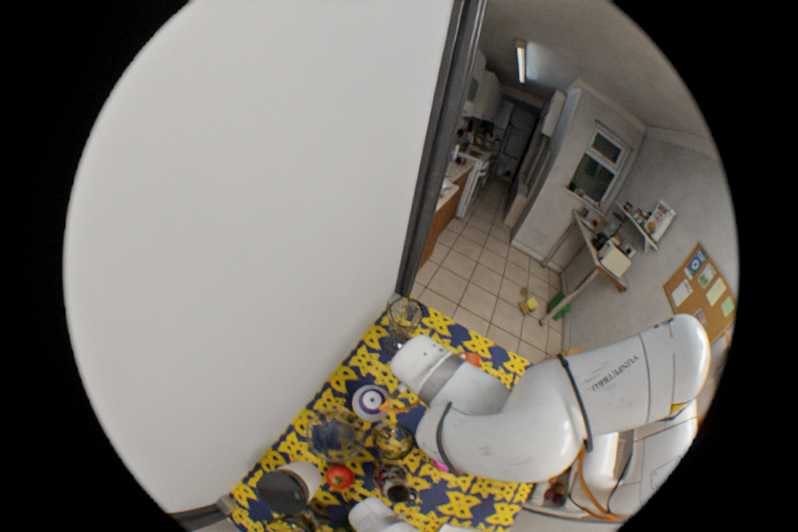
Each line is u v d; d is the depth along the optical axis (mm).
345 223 227
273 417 253
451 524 192
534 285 2089
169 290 71
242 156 87
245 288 136
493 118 2914
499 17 548
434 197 350
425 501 244
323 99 112
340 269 267
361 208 241
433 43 153
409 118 220
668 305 457
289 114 98
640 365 58
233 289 124
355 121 153
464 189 2445
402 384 231
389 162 240
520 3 300
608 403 67
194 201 72
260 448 239
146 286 53
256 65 56
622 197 1222
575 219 1767
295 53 68
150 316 58
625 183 1170
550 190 1855
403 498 162
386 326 547
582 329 1368
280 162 115
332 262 242
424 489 267
